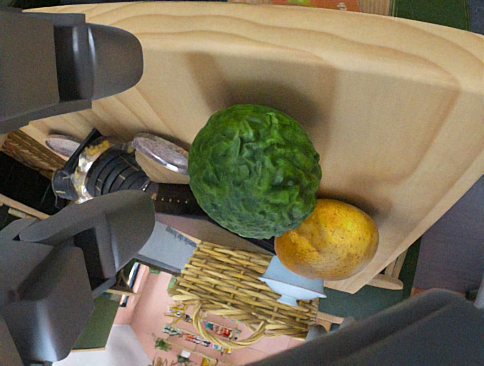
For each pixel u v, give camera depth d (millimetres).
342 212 247
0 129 64
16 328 73
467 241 2720
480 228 2357
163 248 2633
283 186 147
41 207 2256
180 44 149
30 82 65
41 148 1724
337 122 167
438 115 134
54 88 75
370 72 126
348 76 132
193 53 150
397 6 166
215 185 151
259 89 161
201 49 147
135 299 8640
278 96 162
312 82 144
